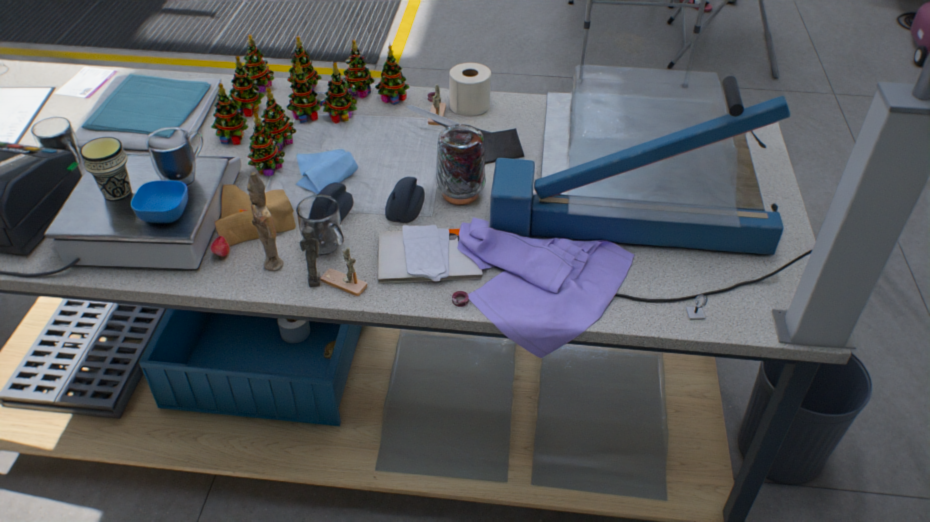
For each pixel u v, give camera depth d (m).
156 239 1.572
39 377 2.256
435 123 2.036
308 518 2.213
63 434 2.177
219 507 2.237
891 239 1.310
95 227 1.591
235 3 4.592
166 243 1.586
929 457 2.365
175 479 2.302
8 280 1.621
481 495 2.045
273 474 2.088
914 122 1.163
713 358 2.383
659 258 1.674
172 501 2.250
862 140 1.242
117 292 1.607
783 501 2.257
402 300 1.581
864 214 1.282
